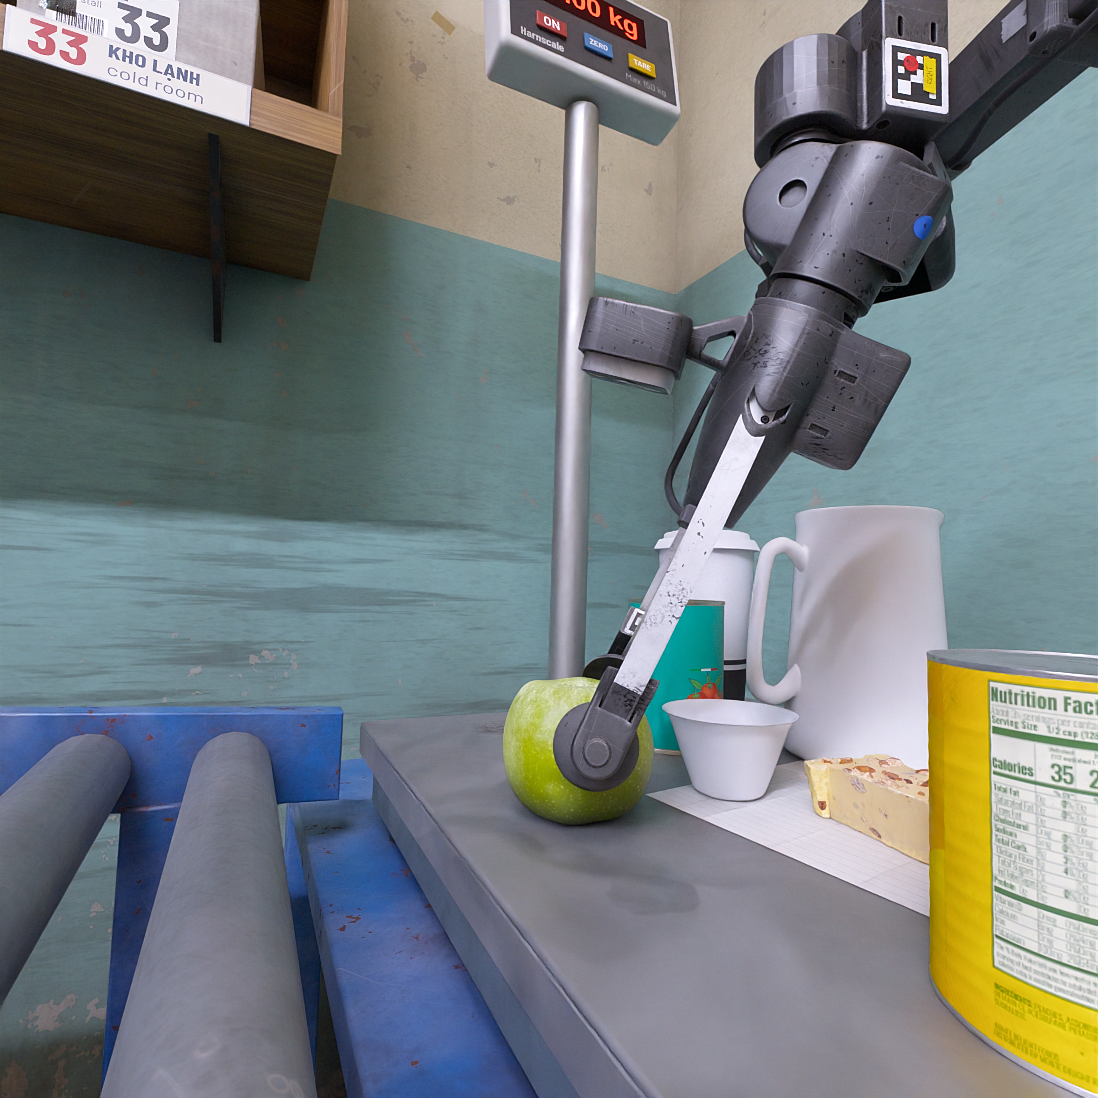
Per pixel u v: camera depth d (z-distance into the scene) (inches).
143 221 26.88
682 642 17.81
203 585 29.34
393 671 32.97
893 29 10.54
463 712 34.53
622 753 10.58
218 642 29.50
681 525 11.06
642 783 12.41
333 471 32.11
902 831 11.42
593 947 8.22
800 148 10.68
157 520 28.65
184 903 8.57
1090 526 20.69
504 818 12.62
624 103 26.88
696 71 41.46
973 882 6.89
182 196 25.01
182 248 29.02
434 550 34.23
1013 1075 6.24
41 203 25.78
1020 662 7.39
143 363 28.69
